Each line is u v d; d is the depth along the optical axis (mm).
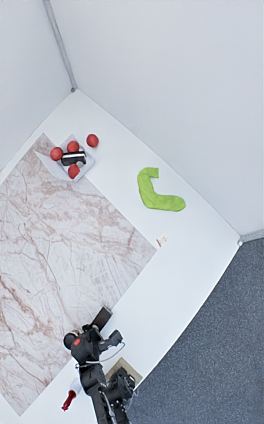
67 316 834
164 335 810
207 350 1415
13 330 820
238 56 334
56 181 960
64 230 911
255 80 344
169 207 903
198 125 597
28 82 801
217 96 457
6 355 794
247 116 428
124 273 866
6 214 935
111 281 861
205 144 638
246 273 1524
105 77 781
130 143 989
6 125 846
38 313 837
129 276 863
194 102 536
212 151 636
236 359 1384
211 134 580
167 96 604
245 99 398
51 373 779
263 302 1467
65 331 820
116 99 861
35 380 771
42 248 897
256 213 668
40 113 987
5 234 915
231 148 553
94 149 989
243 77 361
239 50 322
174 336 807
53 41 758
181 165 869
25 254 893
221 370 1373
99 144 994
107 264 876
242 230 835
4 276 873
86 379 544
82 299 848
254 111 401
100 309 838
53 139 1011
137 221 912
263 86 339
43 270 876
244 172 579
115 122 1017
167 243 889
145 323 823
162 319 824
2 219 930
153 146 941
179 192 933
